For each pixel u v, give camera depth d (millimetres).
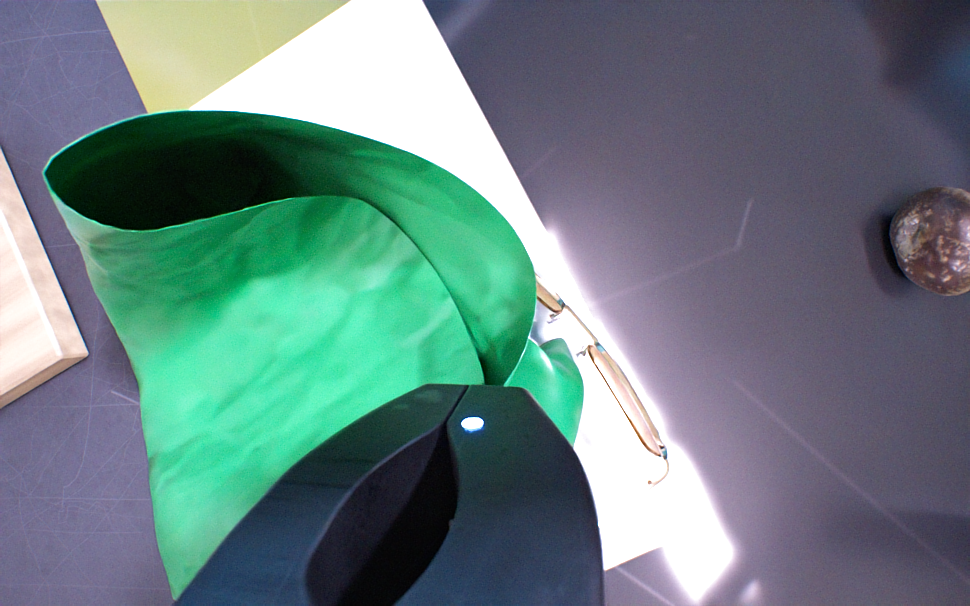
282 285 210
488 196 235
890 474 205
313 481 97
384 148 142
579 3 229
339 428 201
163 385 230
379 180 180
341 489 94
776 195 214
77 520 272
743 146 216
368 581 102
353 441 110
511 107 234
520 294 166
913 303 204
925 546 202
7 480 280
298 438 207
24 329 259
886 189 207
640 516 221
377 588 105
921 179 204
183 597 76
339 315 212
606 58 227
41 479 276
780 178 214
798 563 210
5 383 261
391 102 244
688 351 219
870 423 206
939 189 182
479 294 180
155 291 192
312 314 216
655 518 220
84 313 273
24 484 278
